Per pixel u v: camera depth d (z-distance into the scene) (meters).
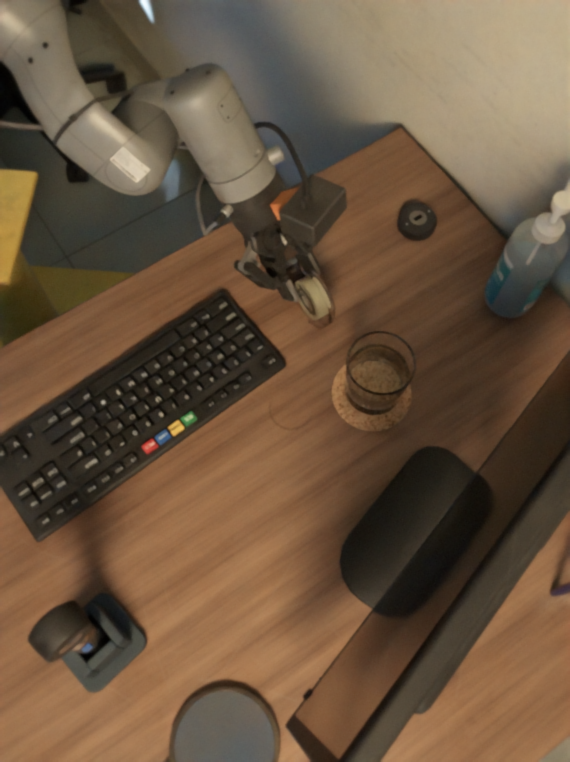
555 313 0.973
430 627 0.435
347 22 1.097
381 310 0.974
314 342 0.955
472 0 0.853
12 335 1.471
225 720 0.771
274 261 0.899
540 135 0.875
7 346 0.951
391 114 1.128
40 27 0.702
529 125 0.882
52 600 0.828
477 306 0.977
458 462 0.878
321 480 0.883
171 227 1.917
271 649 0.809
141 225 1.919
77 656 0.753
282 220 0.797
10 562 0.844
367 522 0.850
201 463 0.891
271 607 0.826
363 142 1.247
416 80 1.027
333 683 0.594
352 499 0.874
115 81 2.041
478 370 0.940
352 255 1.007
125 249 1.890
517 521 0.442
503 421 0.913
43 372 0.937
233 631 0.816
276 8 1.259
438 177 1.059
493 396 0.926
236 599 0.829
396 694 0.404
